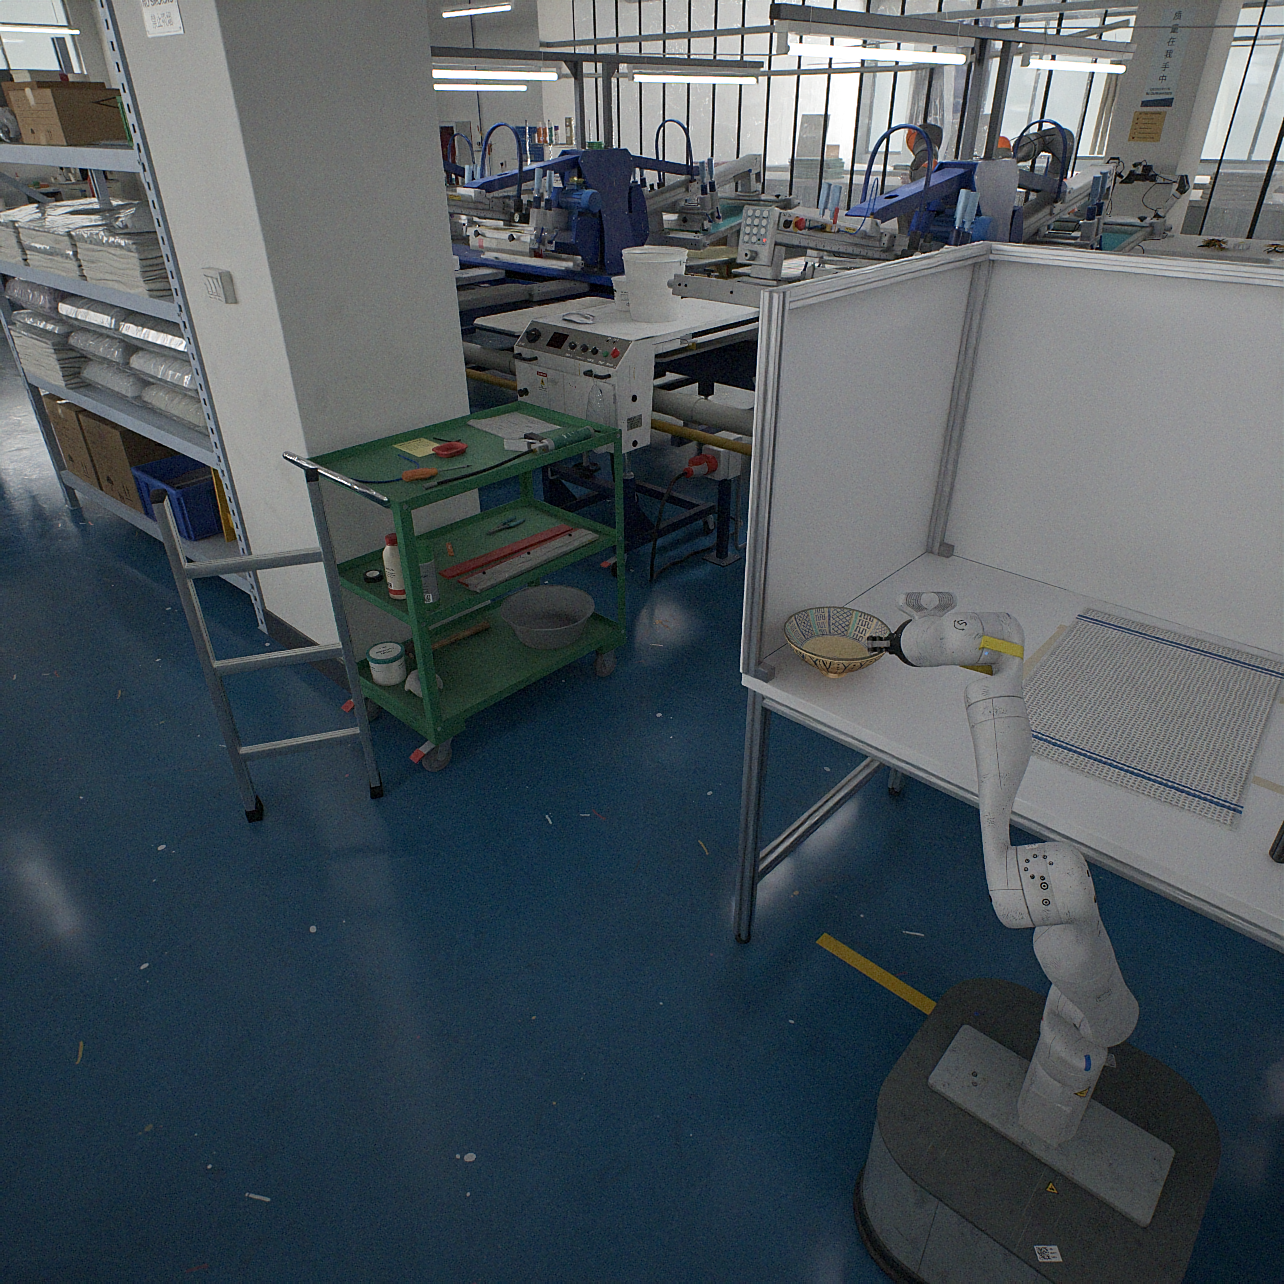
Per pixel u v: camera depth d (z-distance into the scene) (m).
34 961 2.126
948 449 2.114
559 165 4.995
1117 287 1.770
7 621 3.554
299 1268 1.557
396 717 2.970
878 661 1.811
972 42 3.433
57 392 4.006
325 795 2.634
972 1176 1.391
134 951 2.149
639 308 3.630
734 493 4.674
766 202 6.146
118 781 2.697
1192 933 2.171
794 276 5.363
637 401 3.492
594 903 2.268
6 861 2.412
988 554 2.173
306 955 2.135
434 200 2.668
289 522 2.927
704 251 6.326
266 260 2.382
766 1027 1.958
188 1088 1.846
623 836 2.476
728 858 2.400
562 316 3.707
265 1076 1.868
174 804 2.605
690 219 5.717
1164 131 7.312
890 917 2.221
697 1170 1.696
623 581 2.995
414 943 2.163
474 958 2.124
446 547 2.883
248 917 2.237
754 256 2.939
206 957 2.132
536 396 3.726
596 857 2.407
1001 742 1.083
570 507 4.176
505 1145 1.739
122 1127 1.776
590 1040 1.934
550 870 2.367
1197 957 2.110
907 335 1.803
